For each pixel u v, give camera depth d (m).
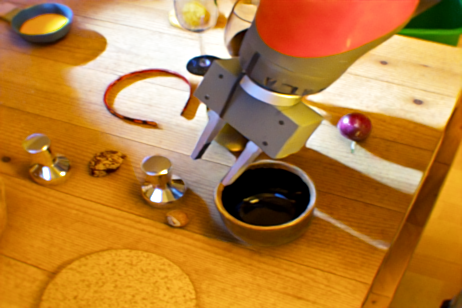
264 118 0.712
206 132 0.789
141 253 0.863
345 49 0.619
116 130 1.017
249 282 0.837
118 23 1.187
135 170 0.964
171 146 0.991
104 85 1.083
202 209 0.914
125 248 0.879
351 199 0.913
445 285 1.595
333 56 0.626
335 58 0.630
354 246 0.863
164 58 1.118
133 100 1.057
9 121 1.042
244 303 0.818
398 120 1.002
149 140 1.001
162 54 1.125
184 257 0.866
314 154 0.967
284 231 0.810
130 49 1.138
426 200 0.934
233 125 0.742
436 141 0.972
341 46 0.614
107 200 0.932
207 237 0.884
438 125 0.992
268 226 0.876
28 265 0.868
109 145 0.998
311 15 0.589
